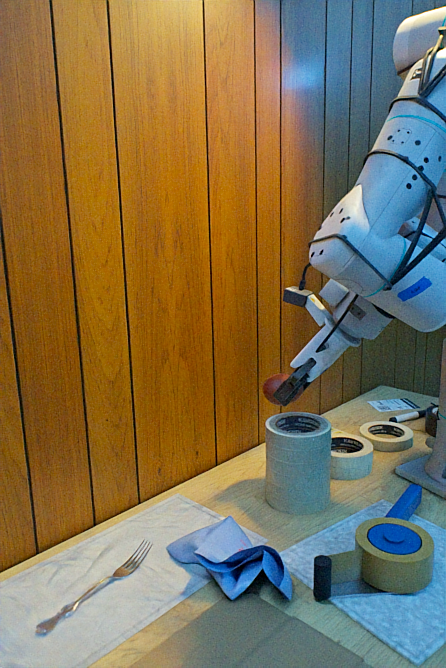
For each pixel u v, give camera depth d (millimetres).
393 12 1391
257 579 790
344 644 670
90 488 925
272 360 1231
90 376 890
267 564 743
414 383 1794
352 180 1363
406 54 866
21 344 797
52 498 871
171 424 1035
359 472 1066
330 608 730
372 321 877
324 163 1270
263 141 1109
